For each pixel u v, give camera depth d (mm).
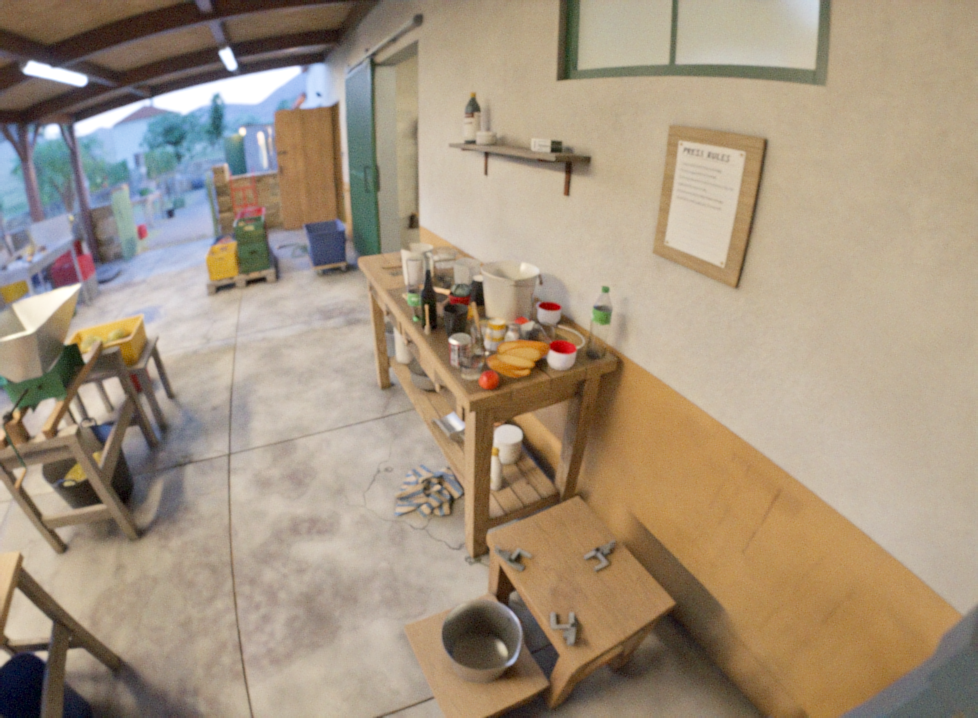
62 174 5442
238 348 3119
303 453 2144
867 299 660
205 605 1307
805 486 854
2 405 2175
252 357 3003
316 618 1347
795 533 882
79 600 1152
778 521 933
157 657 1064
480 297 1743
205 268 4987
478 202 2167
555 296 1730
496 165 1920
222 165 6009
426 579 1543
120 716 818
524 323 1533
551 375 1305
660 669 1176
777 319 878
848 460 741
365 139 3877
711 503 1154
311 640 1264
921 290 546
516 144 1729
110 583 1273
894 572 615
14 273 2506
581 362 1378
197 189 14162
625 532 1576
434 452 2205
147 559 1428
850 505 737
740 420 1027
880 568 650
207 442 2151
